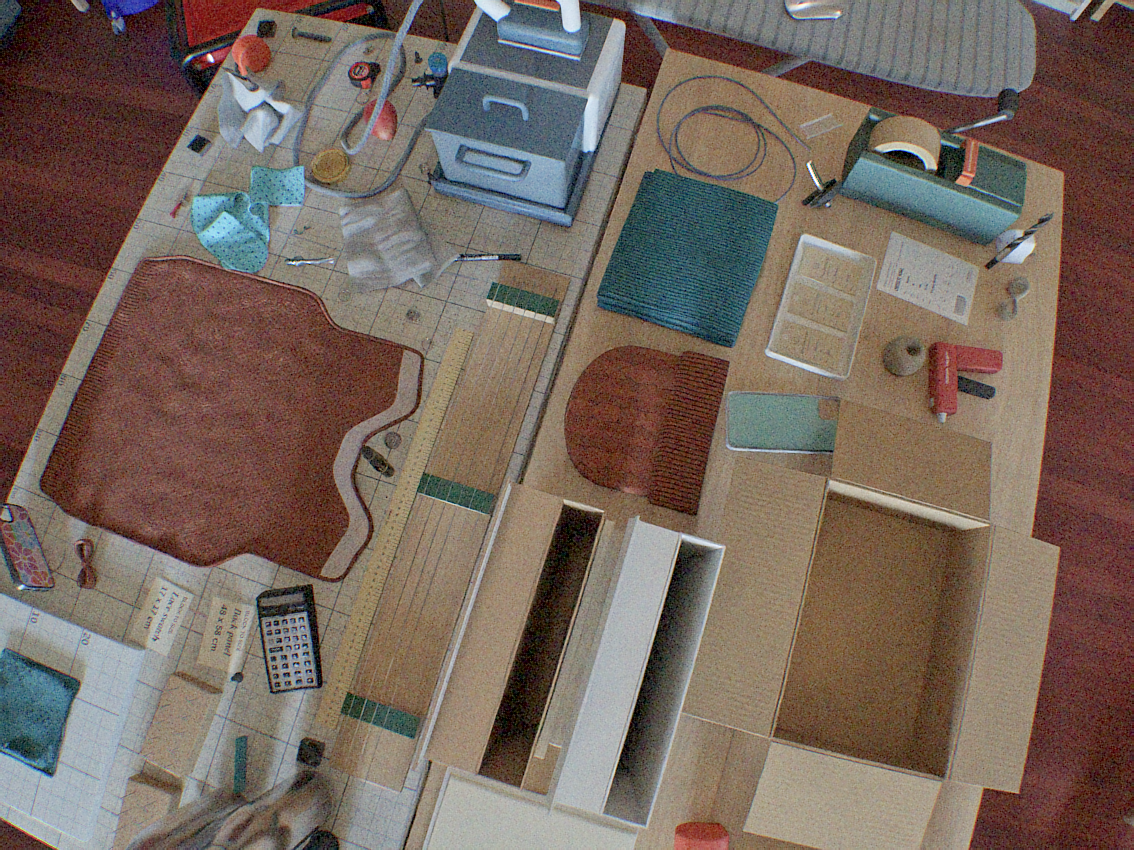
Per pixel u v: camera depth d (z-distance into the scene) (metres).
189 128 1.121
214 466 0.971
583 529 0.796
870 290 0.937
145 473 0.967
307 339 1.017
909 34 1.078
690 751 0.793
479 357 1.004
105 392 0.998
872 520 0.857
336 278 1.048
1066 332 1.891
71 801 0.839
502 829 0.759
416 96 1.132
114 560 0.942
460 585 0.926
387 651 0.904
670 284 0.886
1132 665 1.657
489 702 0.546
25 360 1.863
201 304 1.032
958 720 0.706
